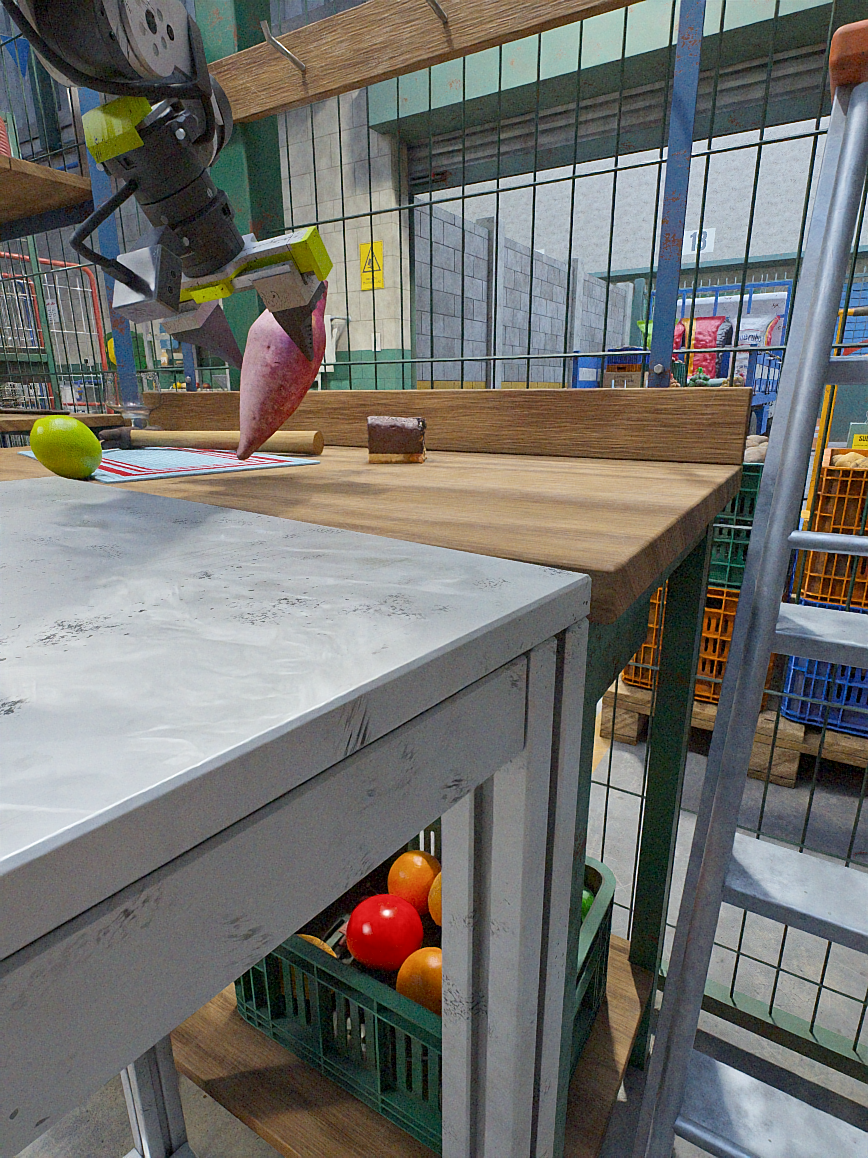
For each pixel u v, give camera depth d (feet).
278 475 2.069
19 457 2.719
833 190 1.743
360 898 3.039
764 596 1.807
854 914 1.821
